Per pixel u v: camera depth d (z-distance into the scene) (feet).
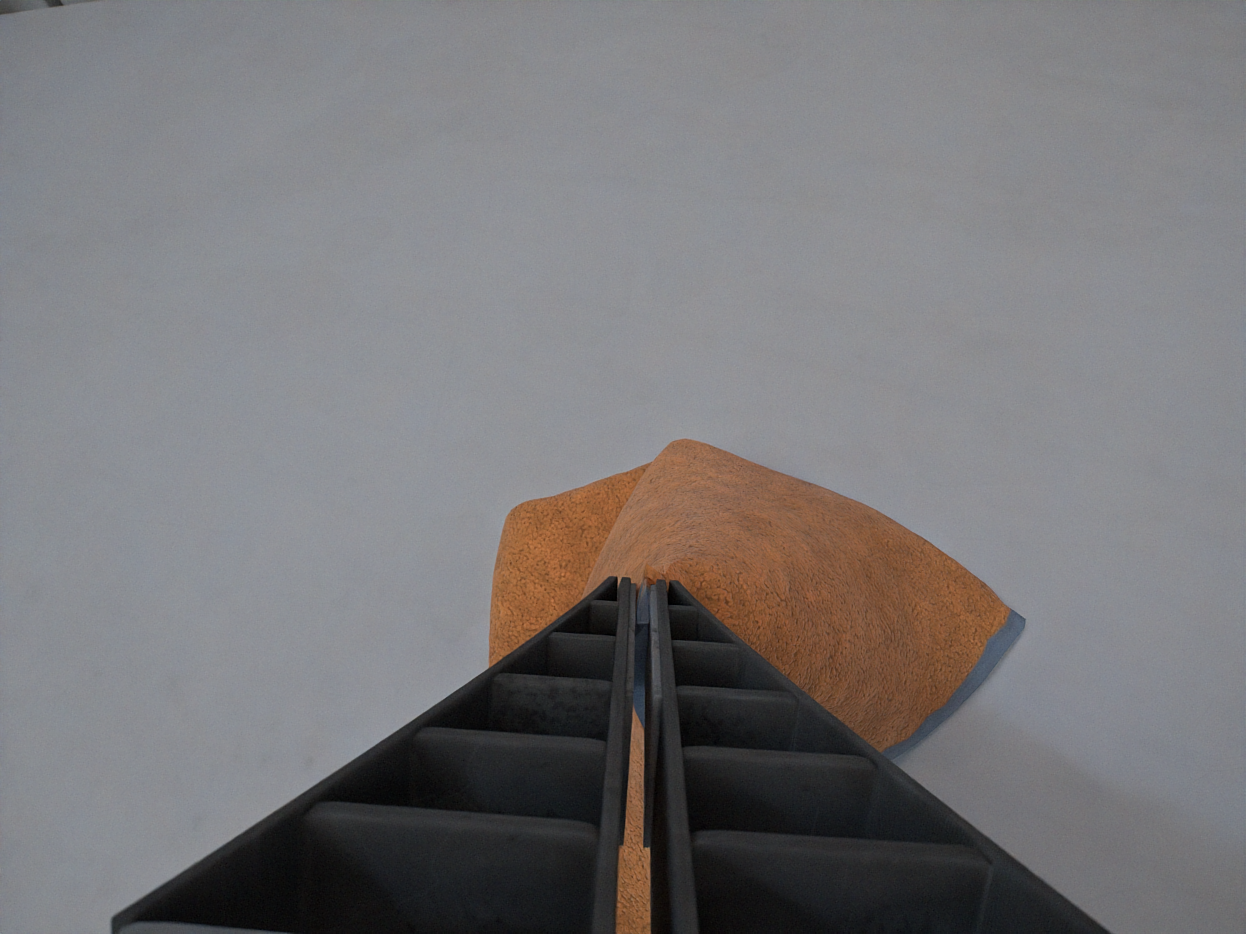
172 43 1.740
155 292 1.325
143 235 1.412
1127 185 0.984
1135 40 1.097
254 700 0.919
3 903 0.869
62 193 1.547
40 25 1.960
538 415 1.021
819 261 1.036
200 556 1.038
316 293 1.230
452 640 0.899
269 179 1.403
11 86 1.832
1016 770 0.711
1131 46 1.093
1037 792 0.699
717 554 0.564
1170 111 1.024
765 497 0.724
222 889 0.227
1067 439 0.847
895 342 0.952
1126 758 0.695
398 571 0.958
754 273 1.051
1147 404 0.845
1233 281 0.889
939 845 0.254
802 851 0.250
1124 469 0.817
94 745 0.939
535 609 0.854
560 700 0.356
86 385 1.253
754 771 0.302
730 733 0.357
